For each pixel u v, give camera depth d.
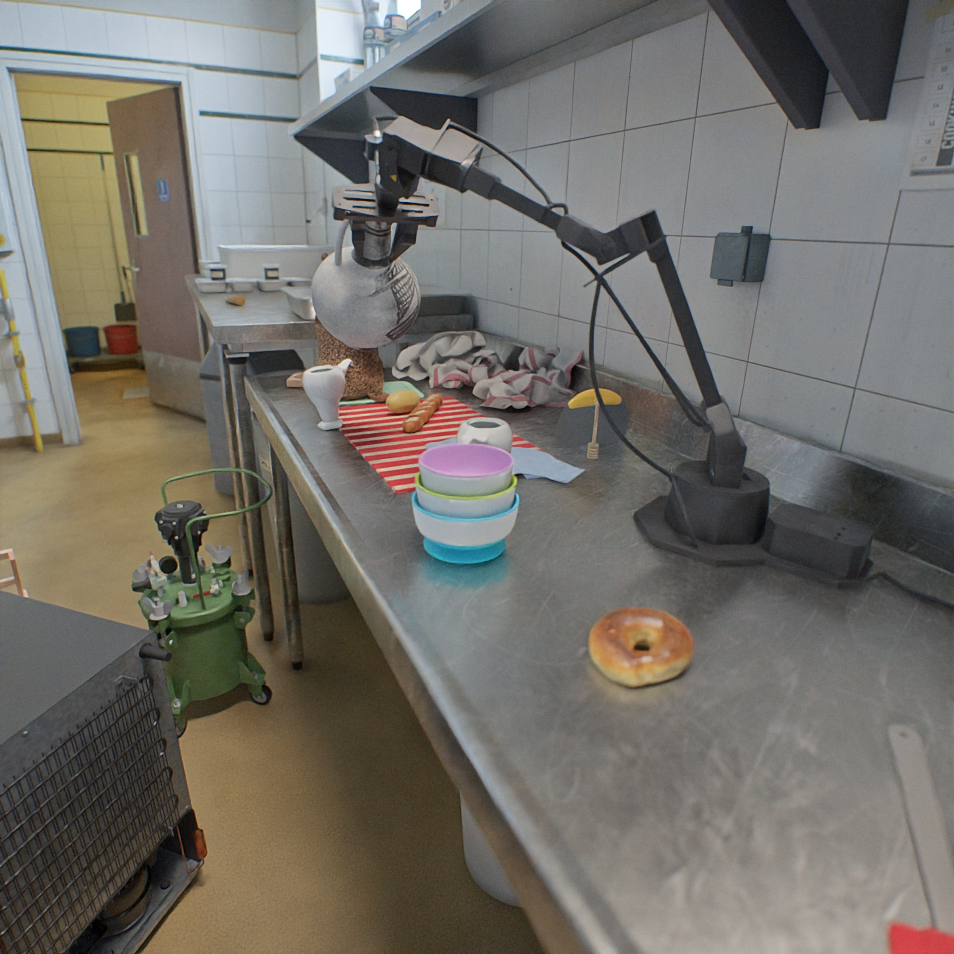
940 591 0.745
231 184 3.759
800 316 0.970
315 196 3.708
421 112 1.731
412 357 1.741
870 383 0.884
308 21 3.350
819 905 0.387
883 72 0.782
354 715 1.772
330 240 3.520
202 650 1.643
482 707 0.548
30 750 0.884
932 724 0.536
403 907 1.264
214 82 3.546
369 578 0.732
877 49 0.765
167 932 1.200
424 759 1.630
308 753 1.636
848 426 0.924
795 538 0.775
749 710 0.550
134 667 1.057
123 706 1.044
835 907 0.385
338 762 1.612
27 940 0.874
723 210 1.073
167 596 1.634
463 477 0.735
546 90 1.486
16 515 2.907
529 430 1.311
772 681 0.587
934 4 0.740
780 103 0.872
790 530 0.777
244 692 1.845
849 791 0.469
